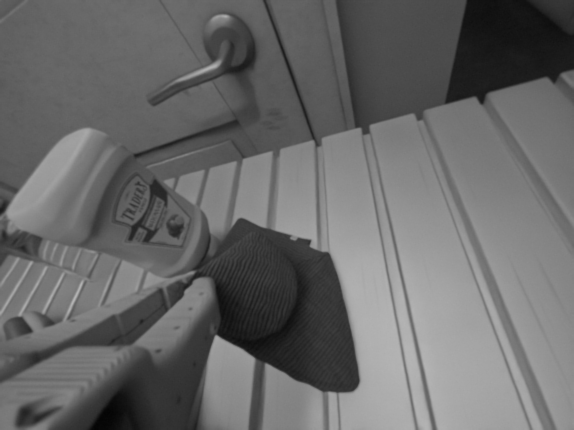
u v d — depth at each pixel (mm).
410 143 225
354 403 147
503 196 173
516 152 193
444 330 149
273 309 125
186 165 501
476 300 150
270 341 134
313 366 134
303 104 368
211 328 79
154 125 411
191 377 63
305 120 393
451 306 153
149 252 168
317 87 332
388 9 265
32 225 121
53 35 297
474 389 131
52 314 298
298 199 242
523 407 122
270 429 157
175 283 103
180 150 471
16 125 420
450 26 277
